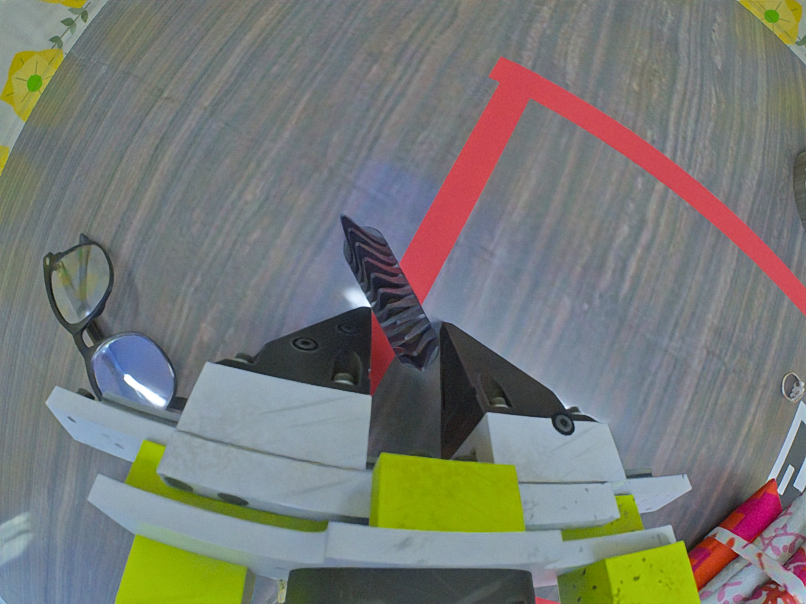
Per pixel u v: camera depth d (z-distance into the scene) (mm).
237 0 189
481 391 104
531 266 174
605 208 174
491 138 178
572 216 175
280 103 183
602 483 78
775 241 169
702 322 169
